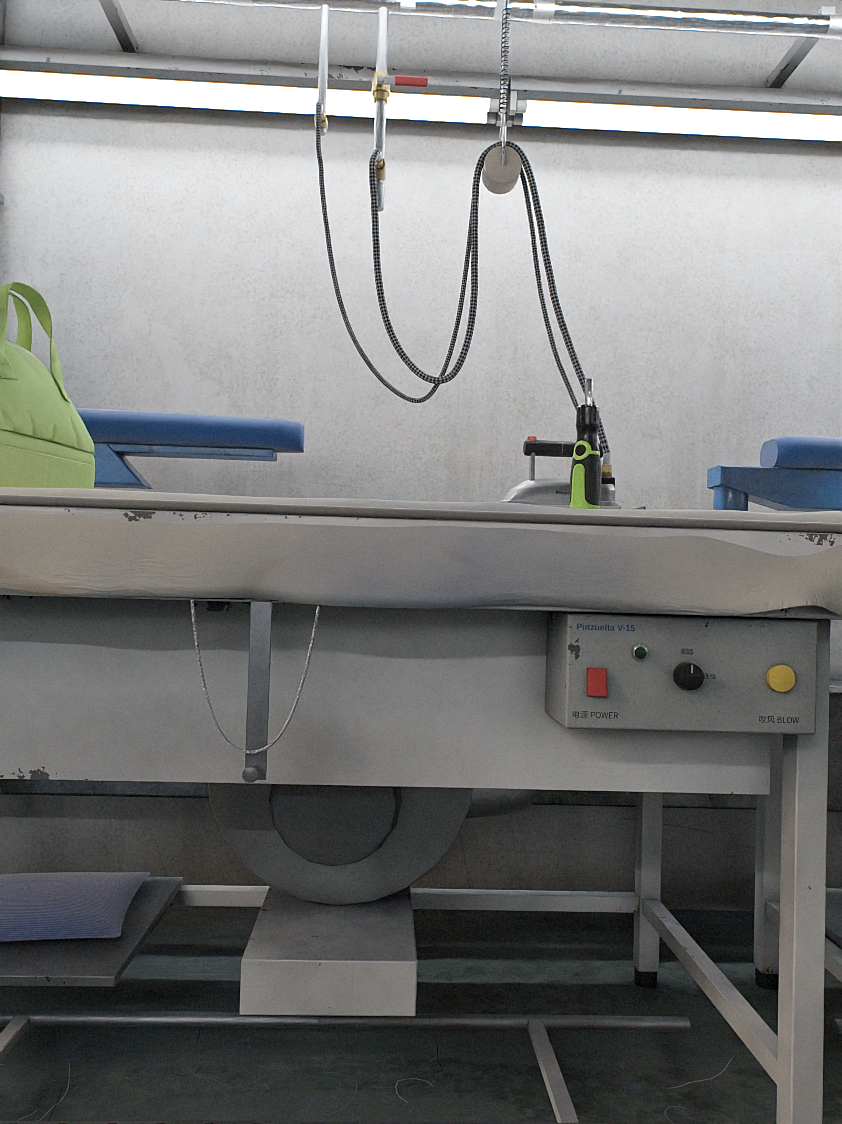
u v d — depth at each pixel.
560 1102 1.173
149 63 1.981
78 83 1.982
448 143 2.112
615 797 1.856
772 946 1.692
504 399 2.105
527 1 1.801
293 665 1.120
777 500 1.849
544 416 2.109
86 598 1.111
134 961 1.728
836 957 1.439
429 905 1.671
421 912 2.028
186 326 2.076
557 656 1.056
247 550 0.974
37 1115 1.232
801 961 1.068
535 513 0.998
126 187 2.077
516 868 2.084
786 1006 1.081
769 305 2.138
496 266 2.111
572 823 2.092
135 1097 1.280
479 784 1.127
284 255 2.090
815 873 1.070
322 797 1.176
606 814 2.096
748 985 1.706
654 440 2.119
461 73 2.011
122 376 2.068
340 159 2.100
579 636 1.006
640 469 2.116
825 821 1.072
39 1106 1.253
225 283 2.082
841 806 1.876
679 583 0.993
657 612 0.992
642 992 1.661
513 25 2.125
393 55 2.111
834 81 2.156
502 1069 1.382
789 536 1.010
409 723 1.125
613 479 1.636
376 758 1.122
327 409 2.087
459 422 2.100
